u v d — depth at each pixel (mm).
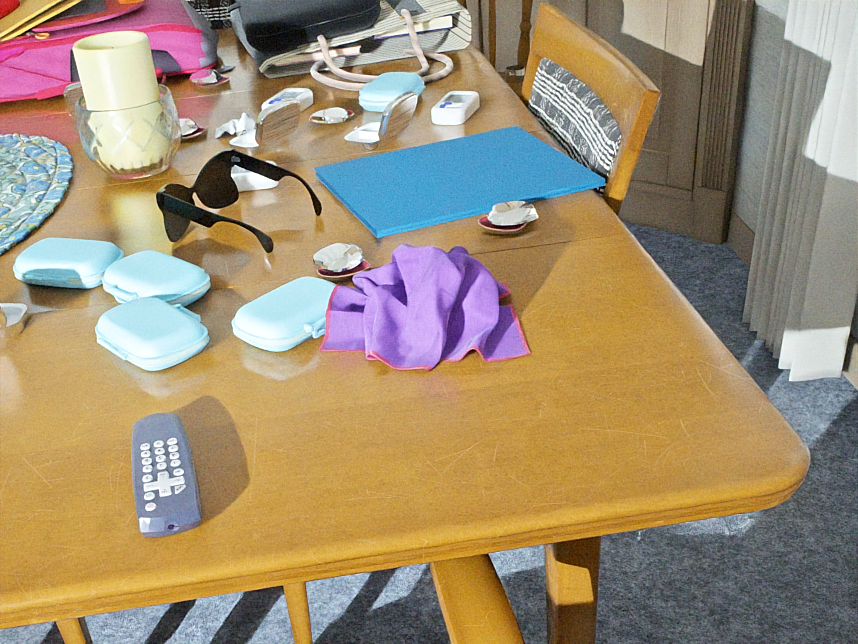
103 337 1043
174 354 1007
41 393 1001
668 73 2741
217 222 1307
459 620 805
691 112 2747
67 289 1183
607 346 992
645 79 1278
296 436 909
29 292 1184
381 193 1319
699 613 1752
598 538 971
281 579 793
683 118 2769
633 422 888
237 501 840
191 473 839
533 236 1203
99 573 782
